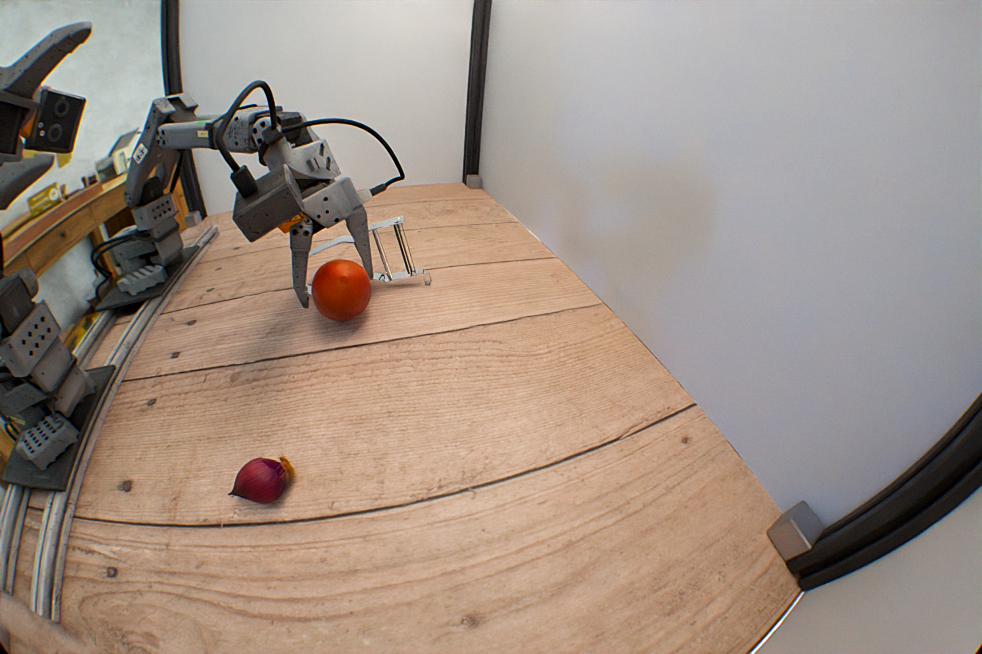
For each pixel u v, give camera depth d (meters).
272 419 0.201
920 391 0.071
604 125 0.293
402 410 0.224
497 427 0.220
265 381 0.226
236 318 0.283
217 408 0.197
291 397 0.219
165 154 0.209
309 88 0.473
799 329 0.152
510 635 0.115
